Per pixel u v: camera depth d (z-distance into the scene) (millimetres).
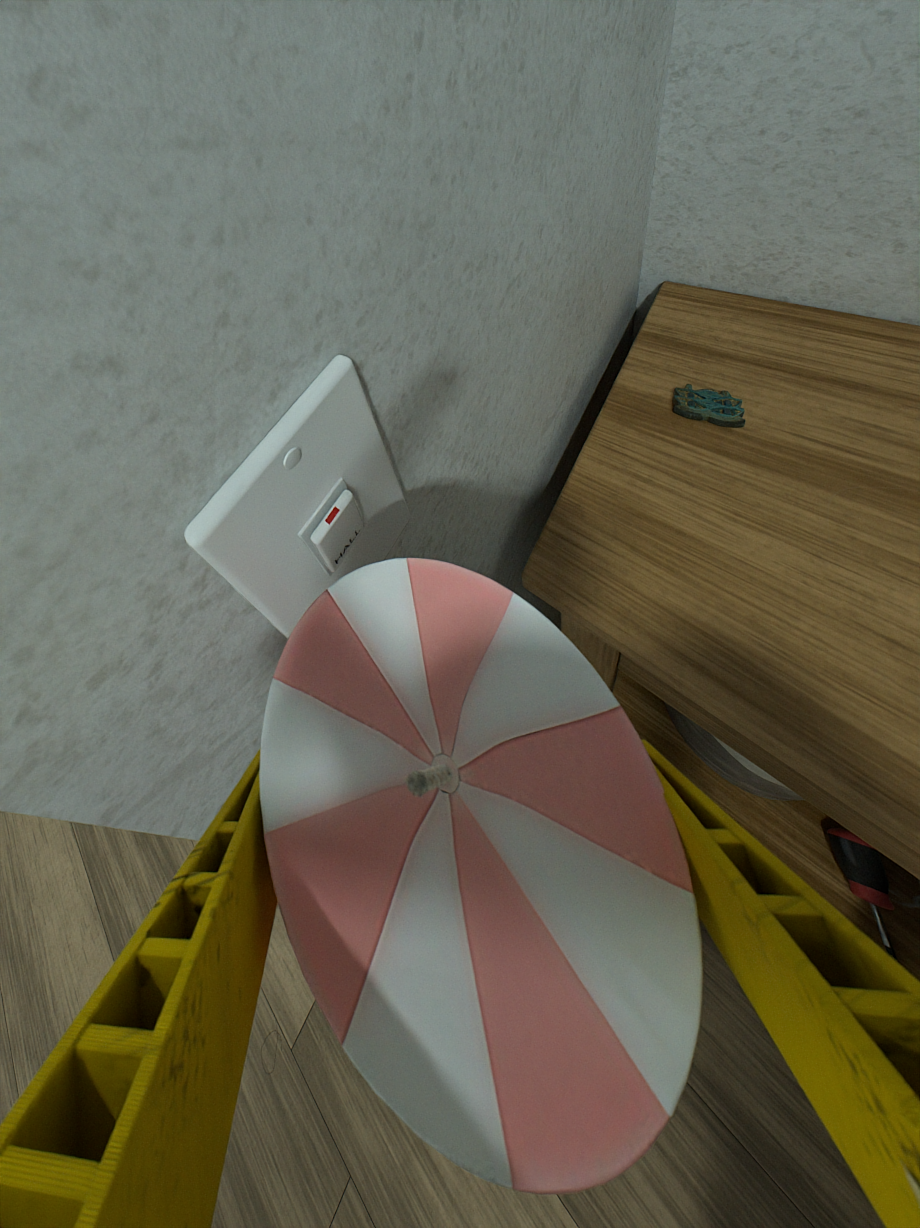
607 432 385
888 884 476
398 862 76
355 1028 66
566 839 74
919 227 333
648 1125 57
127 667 124
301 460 143
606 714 83
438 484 244
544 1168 56
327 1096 614
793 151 353
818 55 314
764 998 58
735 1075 536
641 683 362
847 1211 470
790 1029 54
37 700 107
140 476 113
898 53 291
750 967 60
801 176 359
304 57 117
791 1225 474
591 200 313
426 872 75
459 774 81
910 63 290
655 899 68
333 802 82
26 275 85
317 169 130
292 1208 568
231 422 129
